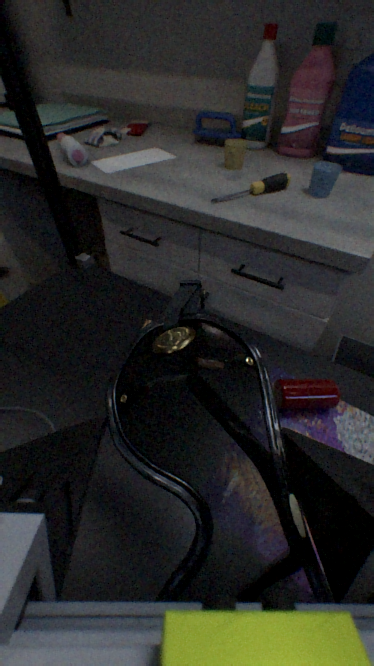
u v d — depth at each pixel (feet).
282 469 0.351
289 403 1.416
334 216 1.917
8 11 3.782
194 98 3.258
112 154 2.804
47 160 1.856
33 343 1.827
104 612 0.194
